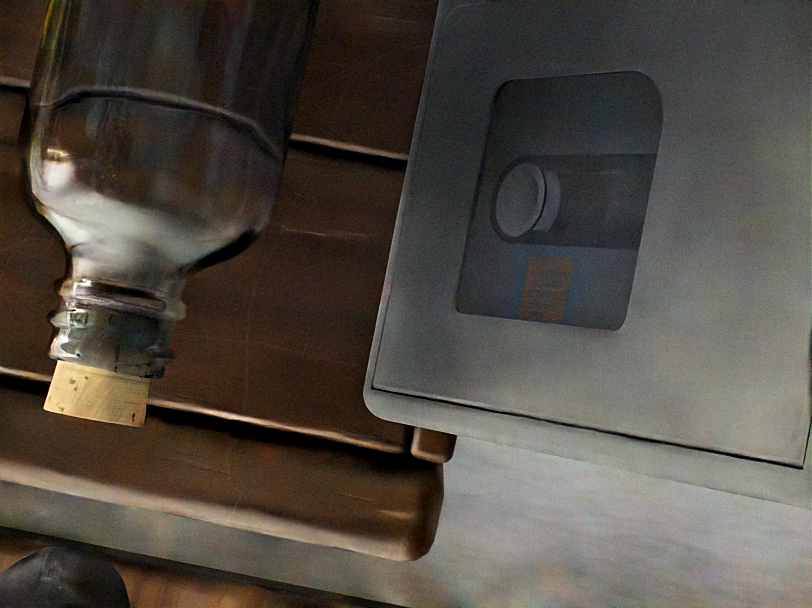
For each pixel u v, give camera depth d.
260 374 0.341
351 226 0.341
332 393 0.340
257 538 0.617
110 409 0.277
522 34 0.298
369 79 0.342
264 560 0.616
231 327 0.341
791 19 0.247
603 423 0.264
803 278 0.236
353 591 0.616
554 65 0.290
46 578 0.201
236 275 0.342
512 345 0.285
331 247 0.341
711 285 0.250
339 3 0.342
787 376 0.235
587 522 0.617
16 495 0.617
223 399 0.341
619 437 0.260
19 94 0.345
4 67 0.344
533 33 0.296
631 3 0.276
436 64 0.318
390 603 0.616
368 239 0.341
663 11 0.270
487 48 0.306
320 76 0.342
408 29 0.342
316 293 0.341
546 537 0.617
